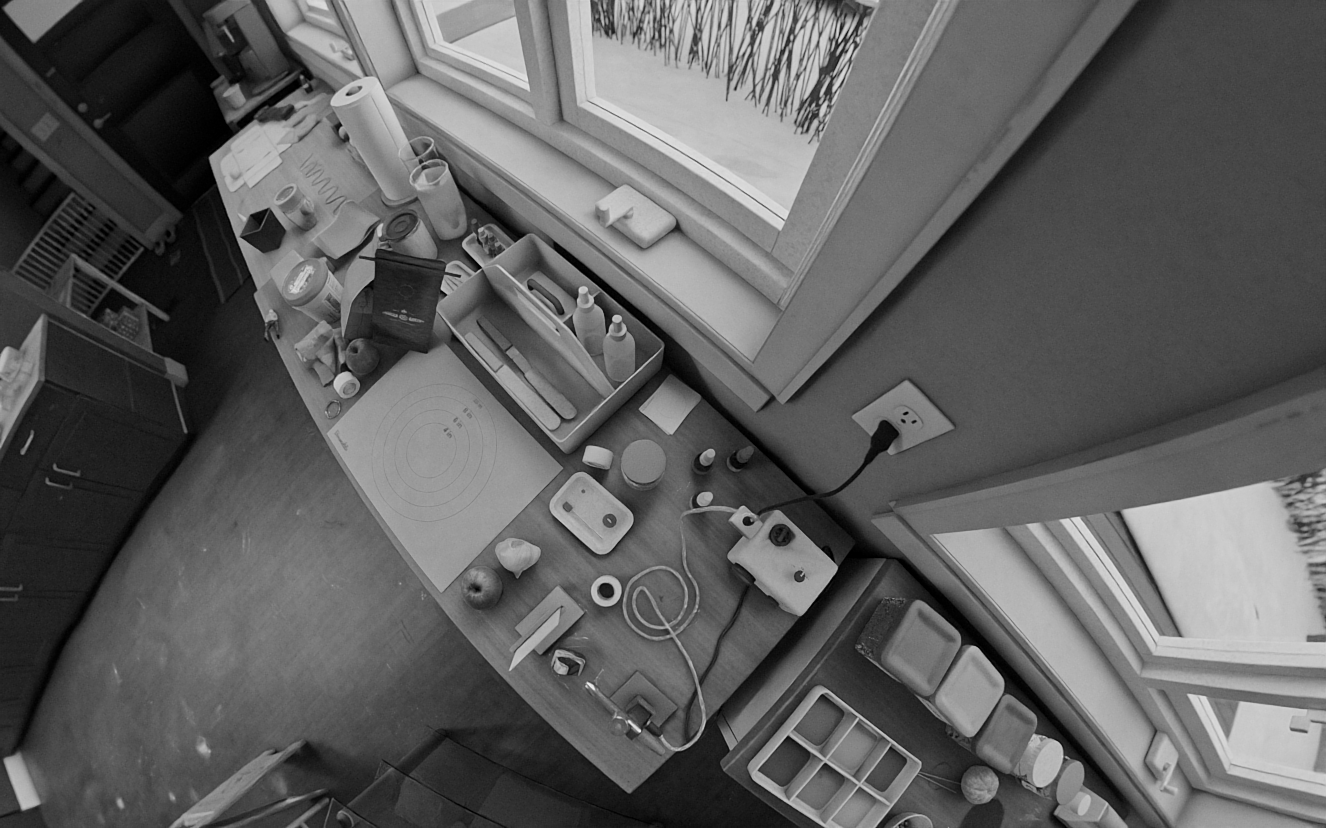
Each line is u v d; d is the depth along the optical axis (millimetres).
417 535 620
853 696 524
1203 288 107
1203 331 117
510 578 612
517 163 650
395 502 633
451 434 673
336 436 659
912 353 326
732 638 601
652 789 1149
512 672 568
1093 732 412
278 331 713
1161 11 54
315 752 1073
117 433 973
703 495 575
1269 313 79
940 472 400
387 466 650
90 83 759
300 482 1388
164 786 860
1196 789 312
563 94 572
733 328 564
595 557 630
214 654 1127
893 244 254
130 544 1201
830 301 345
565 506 643
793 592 552
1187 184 90
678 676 581
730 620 610
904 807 463
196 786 906
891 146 203
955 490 385
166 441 1222
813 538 653
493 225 789
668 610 611
